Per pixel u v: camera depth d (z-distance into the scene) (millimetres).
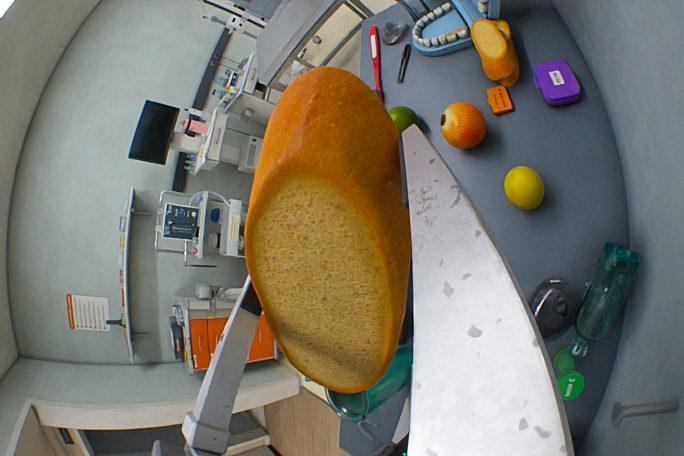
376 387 303
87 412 592
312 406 1754
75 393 650
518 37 317
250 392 1534
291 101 68
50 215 919
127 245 1363
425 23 447
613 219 217
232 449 1873
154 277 1643
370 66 606
